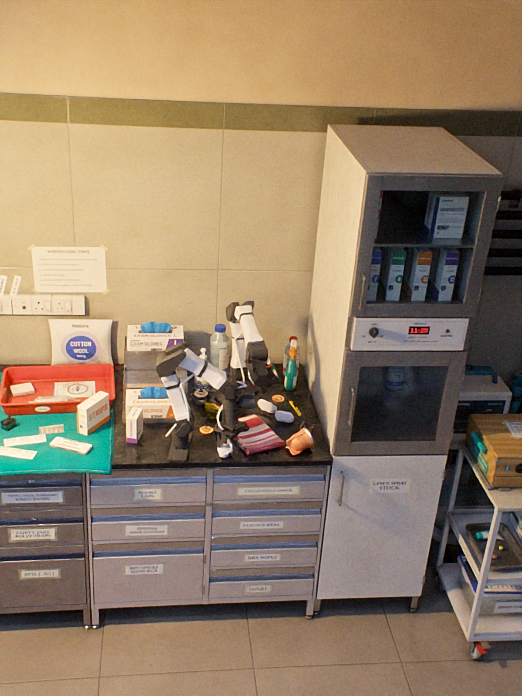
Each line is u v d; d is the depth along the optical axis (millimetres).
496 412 3653
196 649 3423
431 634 3572
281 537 3370
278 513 3333
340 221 3063
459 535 3488
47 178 3345
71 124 3258
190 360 3004
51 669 3302
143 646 3422
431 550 4041
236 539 3349
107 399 3296
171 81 3228
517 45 3313
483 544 3463
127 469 3133
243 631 3520
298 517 3331
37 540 3240
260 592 3496
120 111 3254
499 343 3942
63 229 3450
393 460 3247
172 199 3440
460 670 3416
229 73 3238
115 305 3635
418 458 3256
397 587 3566
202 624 3541
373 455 3234
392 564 3501
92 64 3170
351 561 3469
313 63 3255
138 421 3198
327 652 3450
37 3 3057
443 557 3733
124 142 3311
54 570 3318
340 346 3062
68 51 3141
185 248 3546
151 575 3388
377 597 3742
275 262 3622
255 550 3387
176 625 3529
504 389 3639
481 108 3412
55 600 3392
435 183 2732
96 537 3266
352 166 2883
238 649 3435
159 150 3340
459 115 3409
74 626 3496
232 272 3622
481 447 3228
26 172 3325
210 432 3309
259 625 3554
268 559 3416
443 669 3414
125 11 3098
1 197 3361
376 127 3282
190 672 3322
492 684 3367
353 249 2864
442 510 3825
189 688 3256
